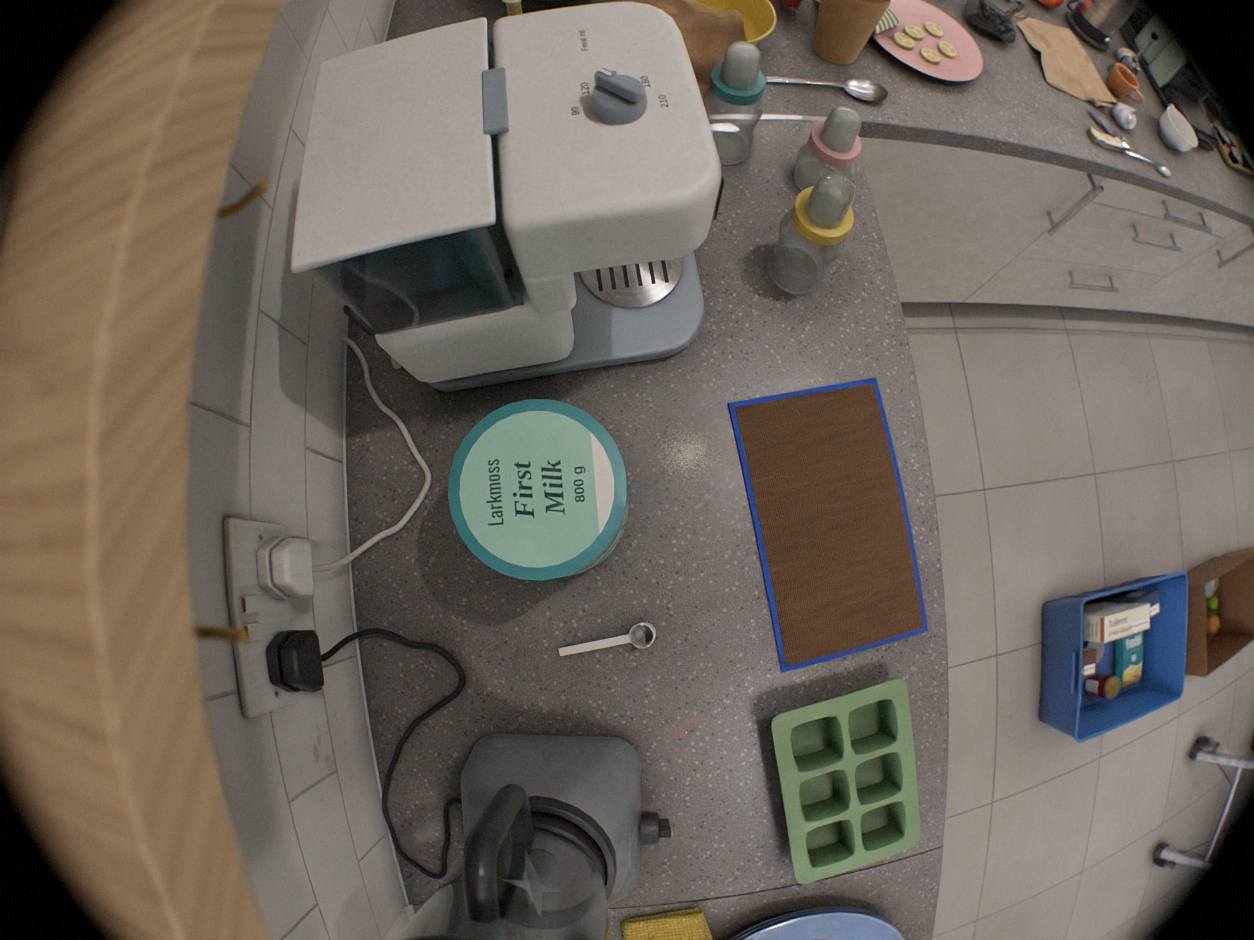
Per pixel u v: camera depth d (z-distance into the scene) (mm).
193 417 364
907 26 707
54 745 61
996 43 726
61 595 65
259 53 106
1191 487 1539
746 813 586
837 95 698
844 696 563
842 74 704
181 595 88
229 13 88
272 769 397
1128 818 1386
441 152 347
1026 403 1574
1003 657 1481
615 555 622
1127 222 935
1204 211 804
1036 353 1595
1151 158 705
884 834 561
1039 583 1506
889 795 551
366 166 347
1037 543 1521
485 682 605
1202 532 1517
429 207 342
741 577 619
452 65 358
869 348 649
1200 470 1547
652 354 621
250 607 400
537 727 599
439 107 352
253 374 453
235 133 103
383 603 615
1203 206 729
